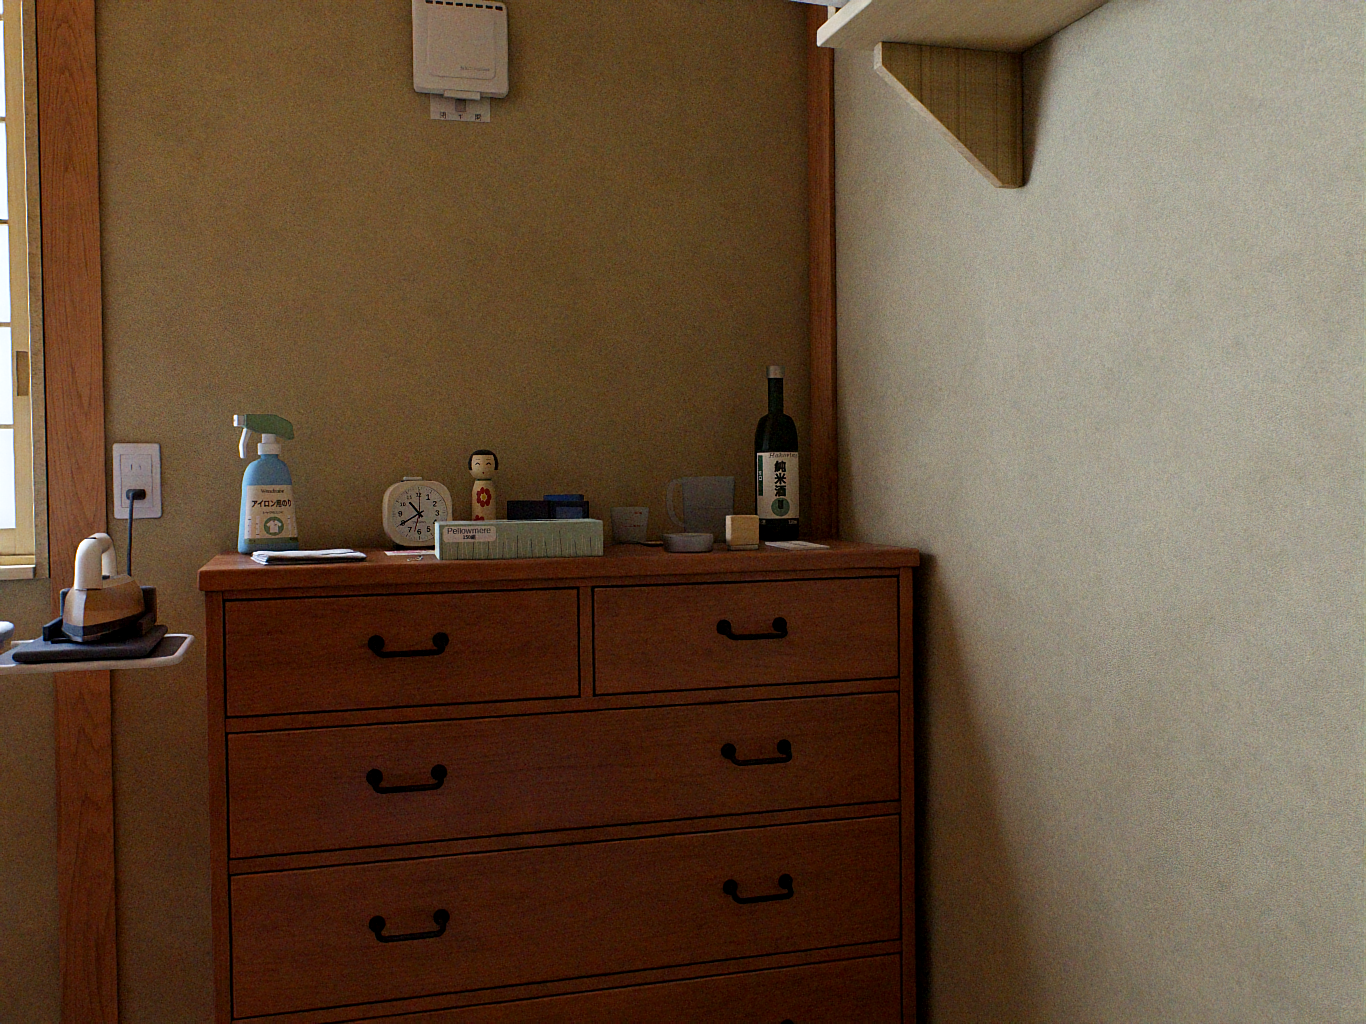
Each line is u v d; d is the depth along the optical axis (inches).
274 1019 66.93
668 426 90.50
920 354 77.49
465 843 69.48
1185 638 54.51
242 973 66.38
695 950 73.10
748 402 92.10
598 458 89.17
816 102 91.14
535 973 70.59
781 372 87.41
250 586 65.74
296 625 66.77
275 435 79.35
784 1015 74.67
